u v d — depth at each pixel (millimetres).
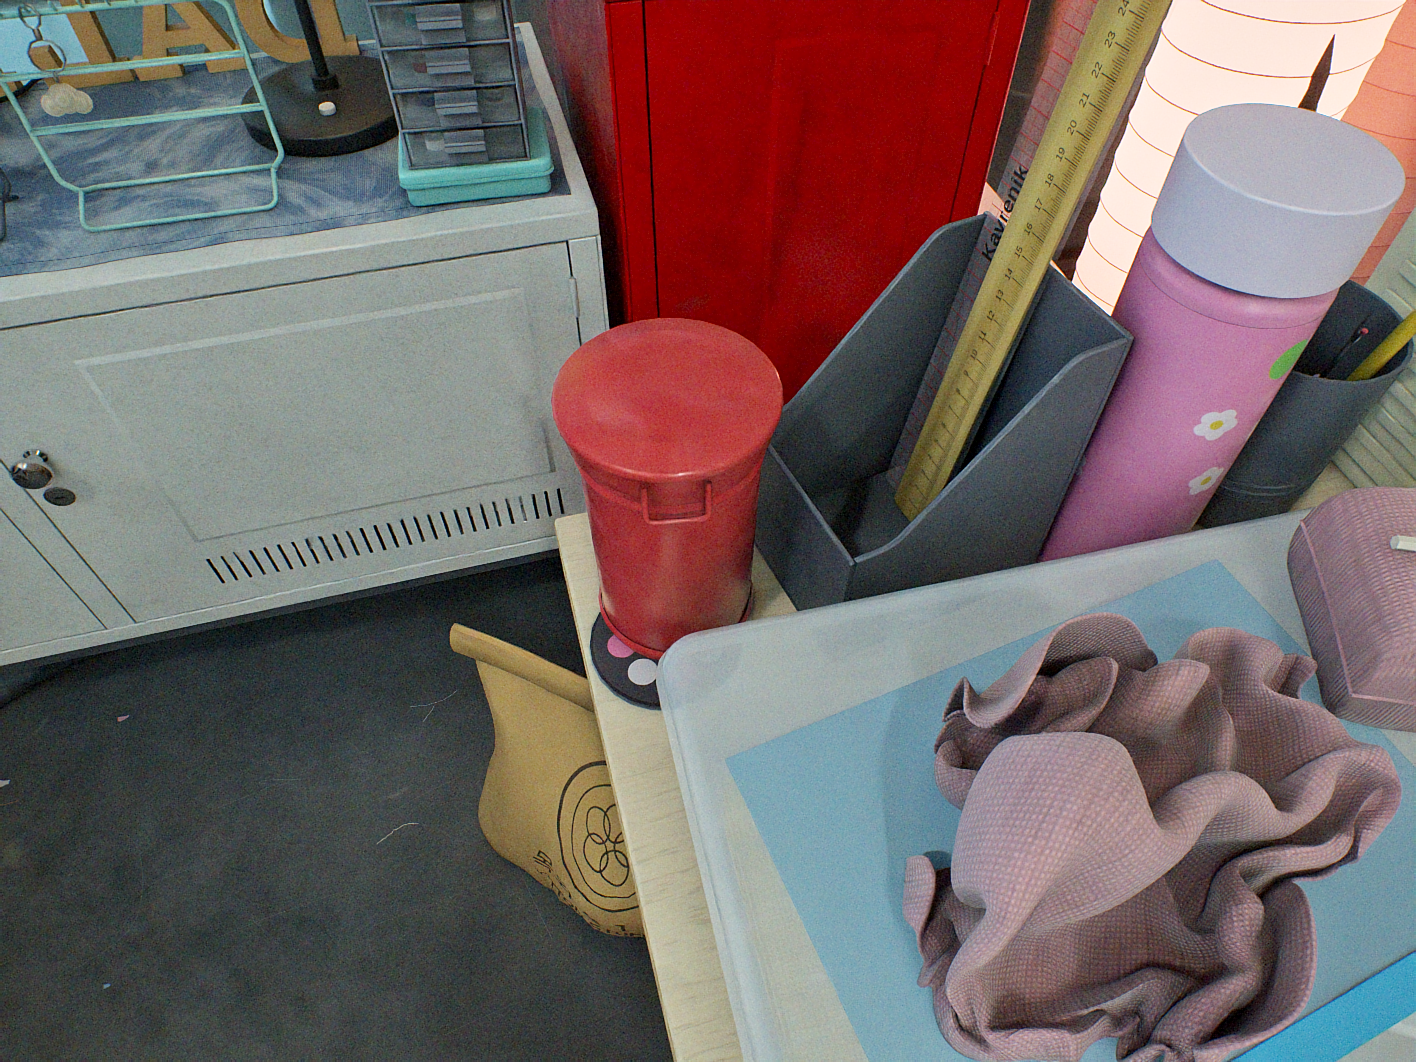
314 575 1109
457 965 1039
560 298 912
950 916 268
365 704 1239
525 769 1003
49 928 1057
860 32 792
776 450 442
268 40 994
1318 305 321
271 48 1000
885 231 956
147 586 1049
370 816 1144
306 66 960
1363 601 312
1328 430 418
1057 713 310
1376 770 275
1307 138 315
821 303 1005
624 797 388
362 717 1227
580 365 348
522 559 1200
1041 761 236
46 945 1045
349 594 1159
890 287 398
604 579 401
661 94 786
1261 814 263
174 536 1004
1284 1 907
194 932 1057
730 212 891
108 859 1107
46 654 1084
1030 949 270
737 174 863
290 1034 993
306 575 1106
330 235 821
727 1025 335
